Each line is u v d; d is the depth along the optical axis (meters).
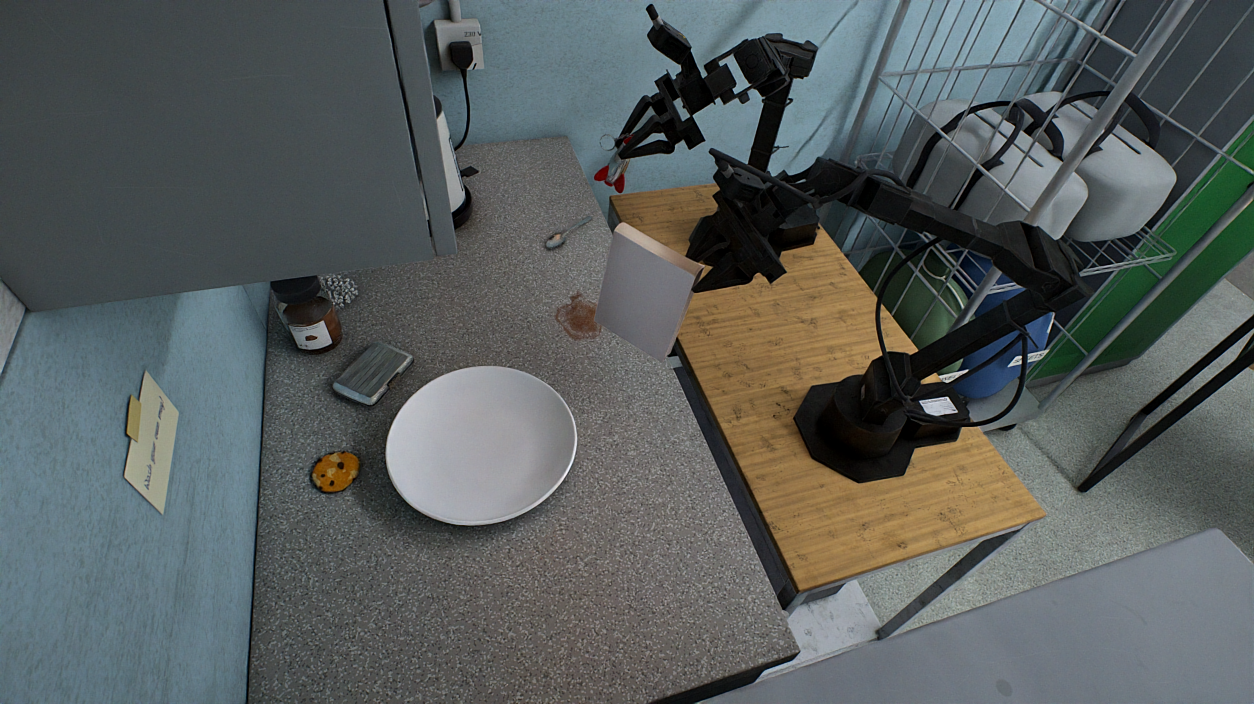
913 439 1.128
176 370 0.682
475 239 1.223
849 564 0.975
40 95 0.365
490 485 0.881
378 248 0.509
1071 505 2.024
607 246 1.243
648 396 1.014
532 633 0.768
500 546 0.834
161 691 0.540
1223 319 2.678
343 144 0.438
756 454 1.090
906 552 0.996
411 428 0.911
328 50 0.392
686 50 0.798
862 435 1.051
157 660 0.543
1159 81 1.644
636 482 0.912
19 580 0.405
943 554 1.876
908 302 1.750
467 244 1.212
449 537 0.836
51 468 0.454
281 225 0.469
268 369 0.985
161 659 0.549
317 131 0.426
